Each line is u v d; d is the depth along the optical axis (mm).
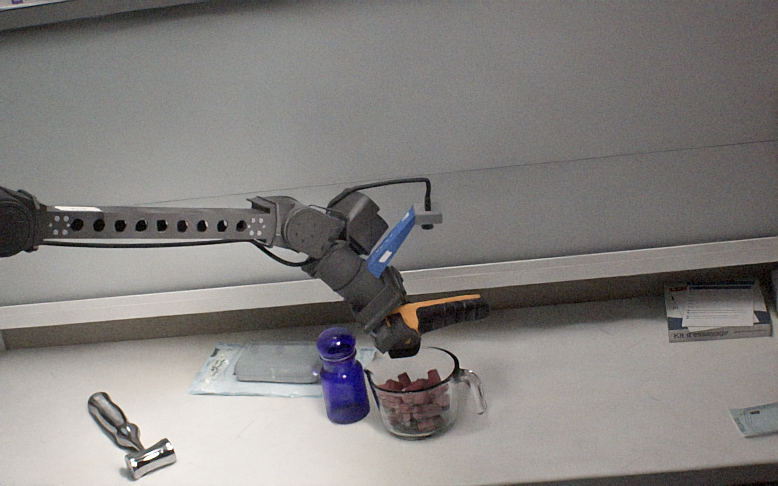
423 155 1817
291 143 1831
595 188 1809
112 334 2131
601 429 1659
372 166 1833
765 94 1724
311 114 1810
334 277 1635
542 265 1853
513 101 1769
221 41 1779
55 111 1850
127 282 1956
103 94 1831
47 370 2064
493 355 1890
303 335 2046
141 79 1815
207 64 1795
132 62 1806
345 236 1636
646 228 1826
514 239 1856
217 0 1755
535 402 1748
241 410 1851
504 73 1754
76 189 1899
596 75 1741
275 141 1833
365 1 1733
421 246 1877
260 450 1741
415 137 1807
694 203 1802
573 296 2010
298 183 1856
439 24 1735
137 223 1491
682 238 1826
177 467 1730
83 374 2032
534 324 1961
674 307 1895
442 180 1830
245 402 1871
